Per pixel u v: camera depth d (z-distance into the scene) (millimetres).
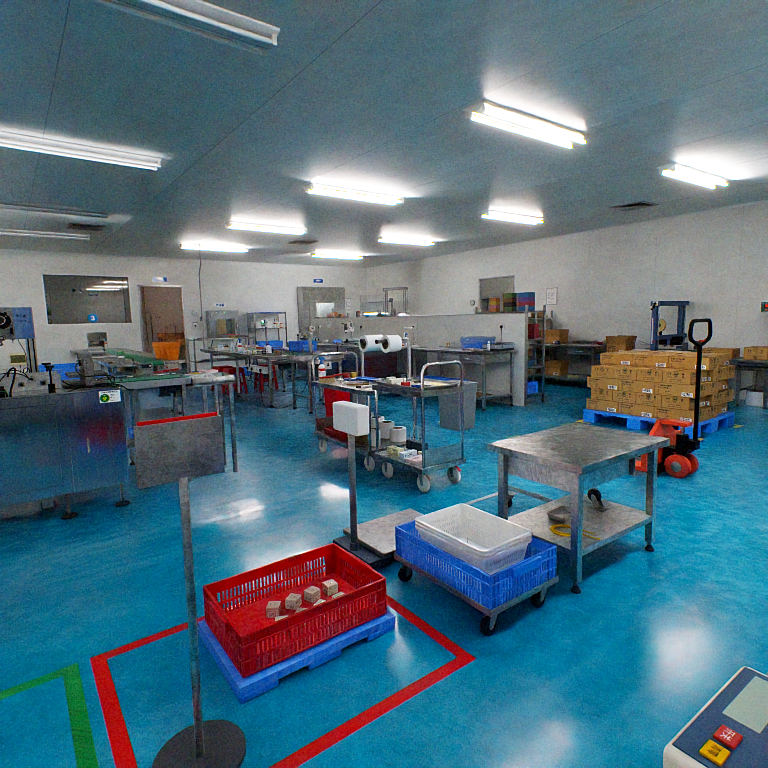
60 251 10240
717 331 7555
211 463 1463
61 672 1929
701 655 1938
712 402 5362
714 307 7559
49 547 2999
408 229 8457
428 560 2435
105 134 3978
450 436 5470
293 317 13375
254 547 2912
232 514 3415
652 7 2504
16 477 3244
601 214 7629
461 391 3816
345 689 1790
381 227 8205
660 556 2707
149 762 1528
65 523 3350
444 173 5211
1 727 1685
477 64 2990
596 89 3374
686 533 2980
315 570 2386
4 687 1865
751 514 3243
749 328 7237
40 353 10201
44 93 3277
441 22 2562
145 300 15405
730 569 2566
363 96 3373
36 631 2189
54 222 7355
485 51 2849
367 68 3003
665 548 2797
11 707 1768
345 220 7559
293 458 4749
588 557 2706
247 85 3188
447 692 1765
